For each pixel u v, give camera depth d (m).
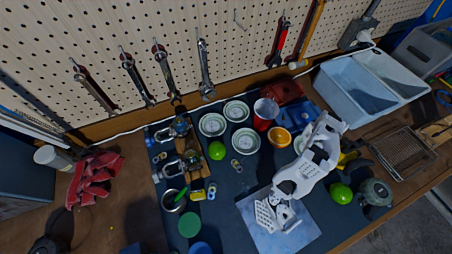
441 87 0.755
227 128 0.619
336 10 0.540
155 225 0.461
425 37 0.595
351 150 0.503
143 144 0.583
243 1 0.402
